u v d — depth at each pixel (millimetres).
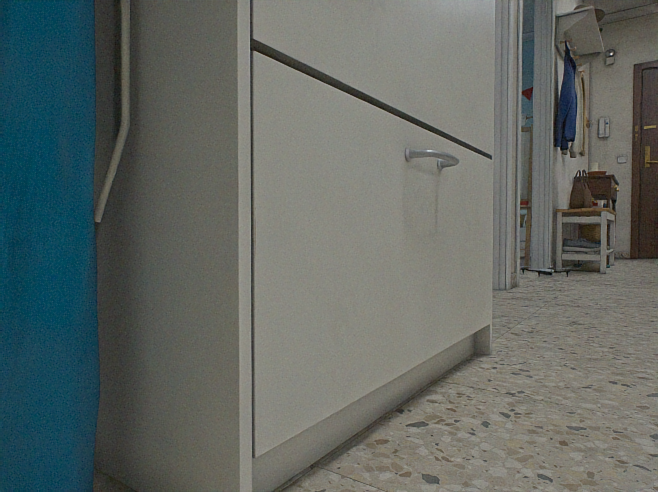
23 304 399
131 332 511
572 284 2550
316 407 509
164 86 468
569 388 851
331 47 522
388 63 636
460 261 893
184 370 459
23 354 400
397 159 663
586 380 897
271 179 443
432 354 783
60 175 414
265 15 432
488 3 1018
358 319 581
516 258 2442
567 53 3370
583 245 3359
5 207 396
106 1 525
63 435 424
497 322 1474
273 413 451
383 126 627
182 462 464
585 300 1950
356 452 603
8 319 399
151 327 489
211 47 426
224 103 418
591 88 5240
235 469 420
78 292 436
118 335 526
